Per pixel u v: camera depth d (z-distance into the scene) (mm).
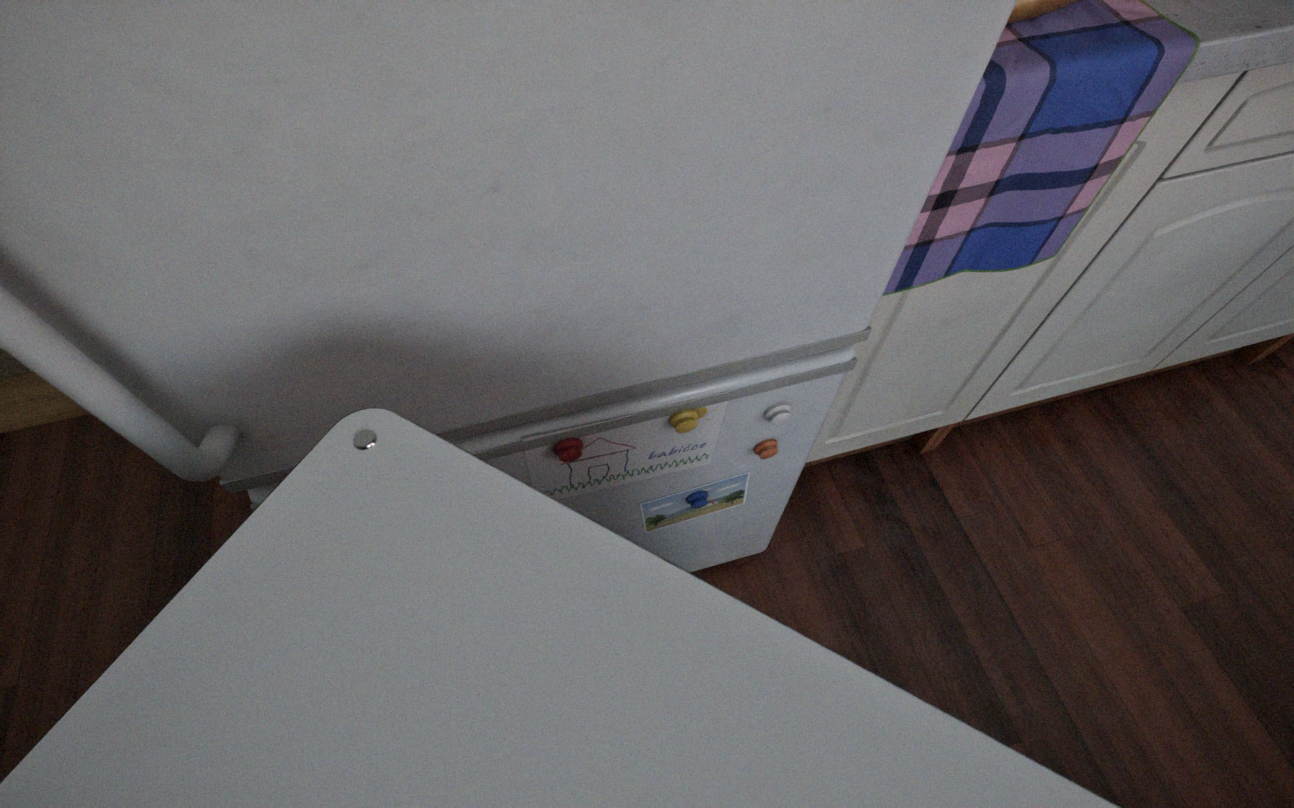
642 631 282
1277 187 814
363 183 353
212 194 335
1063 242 726
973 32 382
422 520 308
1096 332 1021
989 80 520
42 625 1135
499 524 307
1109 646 1120
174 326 396
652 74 348
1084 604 1157
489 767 254
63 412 1360
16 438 1331
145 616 1144
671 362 579
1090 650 1116
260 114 309
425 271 415
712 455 760
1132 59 541
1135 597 1164
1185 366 1430
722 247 474
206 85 292
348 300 417
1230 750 1037
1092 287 895
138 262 355
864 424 1065
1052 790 251
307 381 469
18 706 1067
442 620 284
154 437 393
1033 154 602
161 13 266
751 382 650
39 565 1192
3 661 1104
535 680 271
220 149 317
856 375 915
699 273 491
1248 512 1250
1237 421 1357
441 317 453
